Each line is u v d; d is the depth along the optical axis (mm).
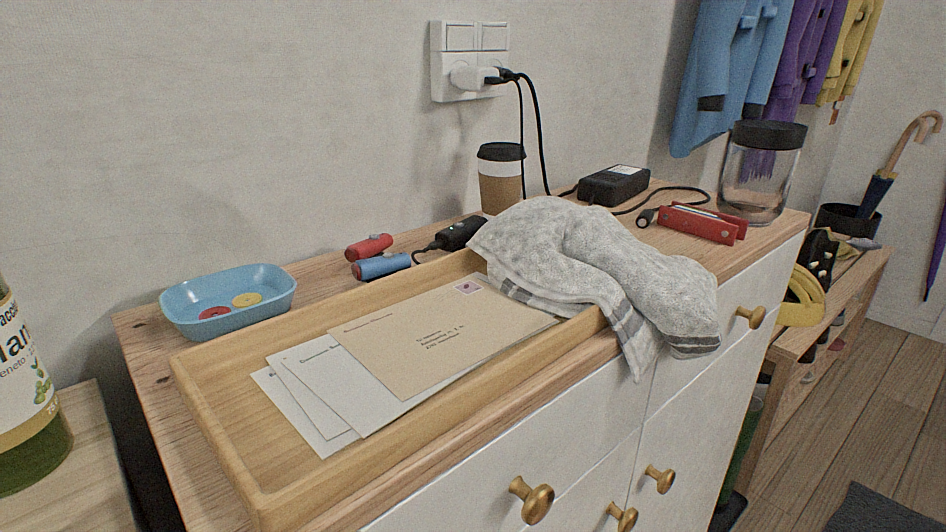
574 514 492
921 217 1875
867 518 1208
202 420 290
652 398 531
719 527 1188
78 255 434
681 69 1004
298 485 247
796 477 1331
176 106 445
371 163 598
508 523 401
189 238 490
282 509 242
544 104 767
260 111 494
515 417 352
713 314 423
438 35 580
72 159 409
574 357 395
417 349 382
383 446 279
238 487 257
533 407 365
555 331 377
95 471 362
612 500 556
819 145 1839
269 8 469
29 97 379
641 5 846
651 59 921
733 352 689
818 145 1831
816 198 2070
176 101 444
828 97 1462
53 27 375
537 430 381
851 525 1190
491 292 468
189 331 397
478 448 338
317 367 363
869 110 1906
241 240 525
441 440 314
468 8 616
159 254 476
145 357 391
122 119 422
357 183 595
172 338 416
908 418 1541
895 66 1815
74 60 389
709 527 1188
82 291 445
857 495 1269
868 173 1961
